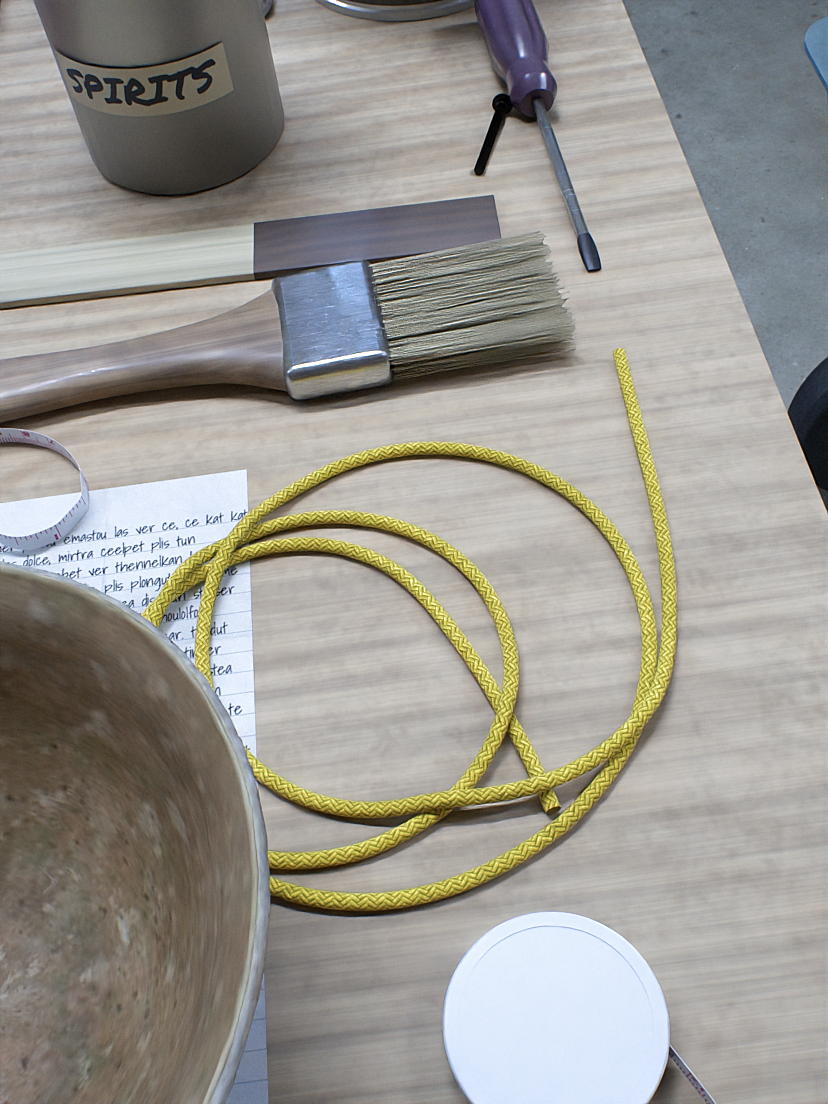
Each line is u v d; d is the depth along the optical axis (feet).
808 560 1.095
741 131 5.515
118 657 0.807
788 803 0.961
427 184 1.464
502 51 1.519
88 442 1.261
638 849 0.950
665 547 1.101
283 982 0.913
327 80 1.613
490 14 1.551
